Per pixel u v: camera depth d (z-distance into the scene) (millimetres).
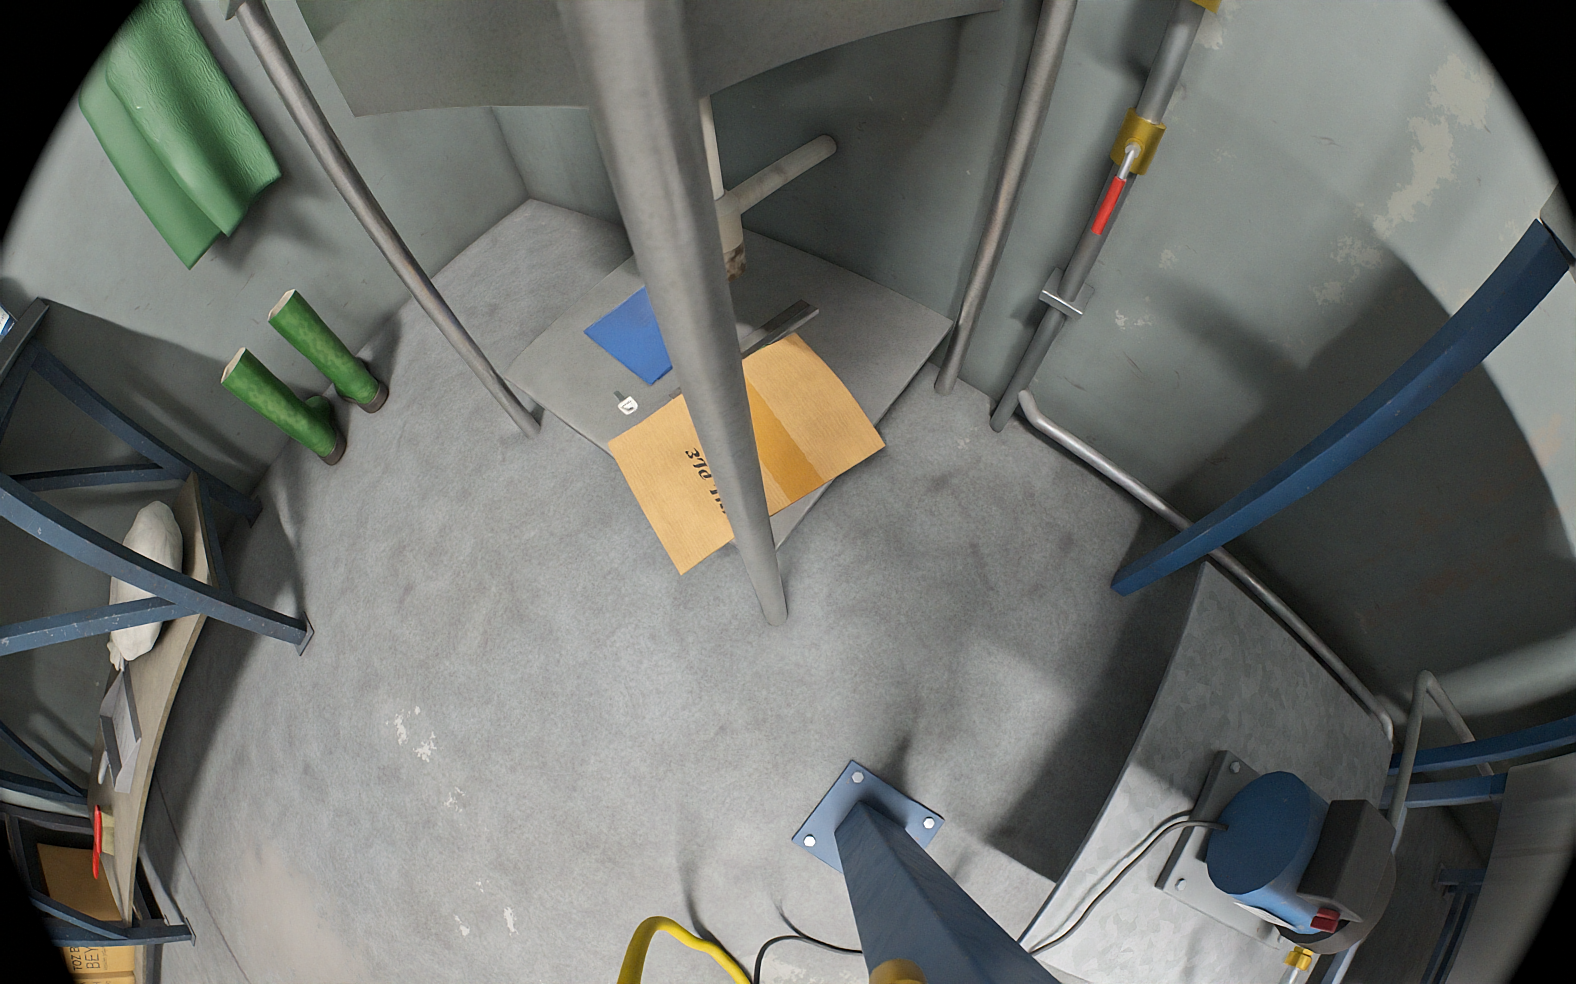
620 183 122
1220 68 216
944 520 775
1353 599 514
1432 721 428
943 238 640
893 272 757
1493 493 199
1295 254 305
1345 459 281
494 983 513
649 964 545
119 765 337
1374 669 536
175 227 325
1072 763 633
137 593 382
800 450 620
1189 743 440
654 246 144
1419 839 422
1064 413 764
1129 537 754
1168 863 388
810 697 687
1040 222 521
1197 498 679
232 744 627
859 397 655
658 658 711
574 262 1038
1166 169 351
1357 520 438
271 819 577
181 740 610
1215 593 501
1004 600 726
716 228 152
